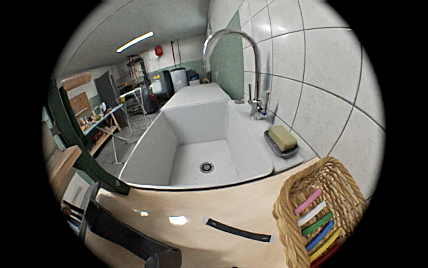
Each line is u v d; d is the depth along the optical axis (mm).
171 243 73
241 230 86
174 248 51
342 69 53
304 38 104
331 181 73
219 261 53
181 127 702
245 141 398
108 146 1761
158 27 1261
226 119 697
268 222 90
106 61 1478
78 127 71
